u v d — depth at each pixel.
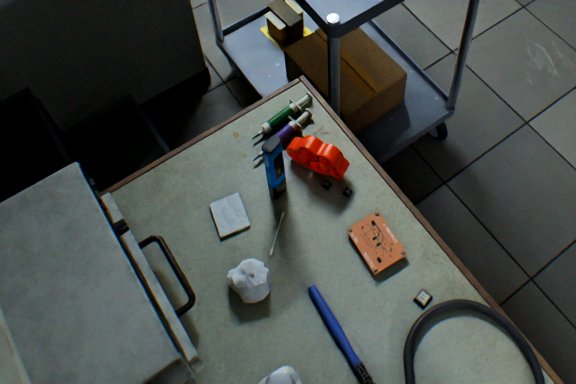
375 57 1.929
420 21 2.390
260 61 2.084
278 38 2.110
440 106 1.981
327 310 0.997
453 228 1.897
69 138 1.789
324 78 1.881
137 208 1.111
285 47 2.117
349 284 1.033
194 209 1.110
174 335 0.904
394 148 1.866
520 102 2.169
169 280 1.035
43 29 1.672
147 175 1.149
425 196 1.961
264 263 1.053
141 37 1.899
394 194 1.129
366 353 0.970
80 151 1.763
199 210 1.109
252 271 1.013
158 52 1.981
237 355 0.967
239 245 1.071
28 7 1.605
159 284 0.948
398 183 1.985
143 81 2.021
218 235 1.082
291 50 1.944
